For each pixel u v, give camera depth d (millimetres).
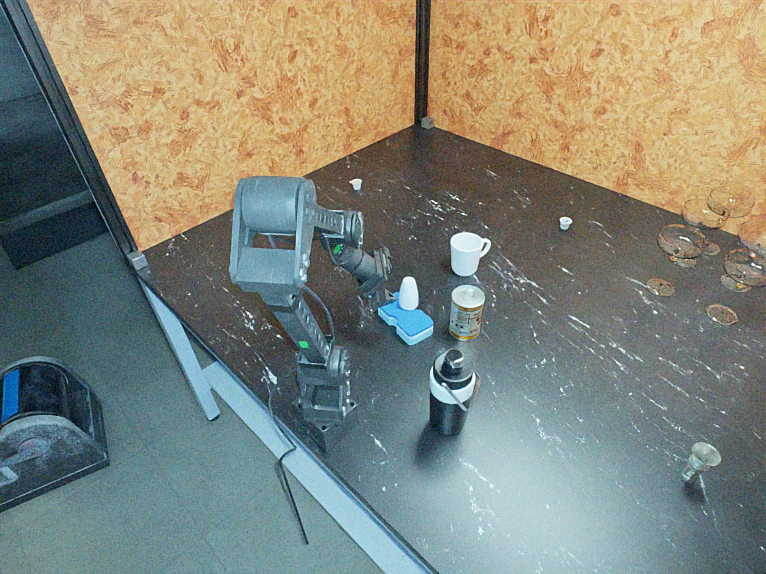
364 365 1083
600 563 768
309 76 1567
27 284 2582
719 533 796
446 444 932
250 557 1536
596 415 971
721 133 1310
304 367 843
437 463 904
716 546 781
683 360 1069
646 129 1442
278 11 1389
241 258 564
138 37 1165
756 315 1165
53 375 1721
